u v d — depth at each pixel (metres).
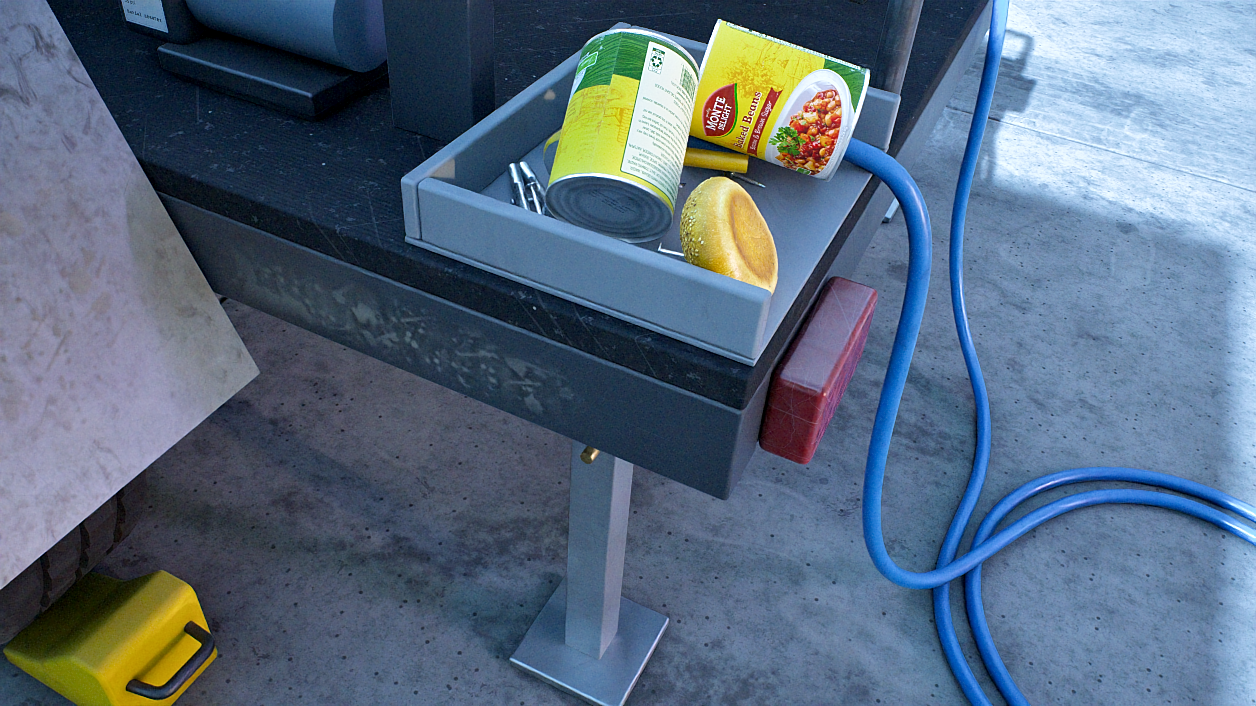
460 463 1.165
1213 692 0.990
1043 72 2.163
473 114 0.672
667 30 0.876
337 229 0.608
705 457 0.575
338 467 1.147
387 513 1.100
